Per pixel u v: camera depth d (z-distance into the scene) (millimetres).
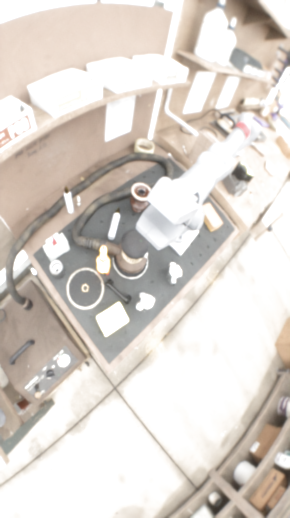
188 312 1521
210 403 1424
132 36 235
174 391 1432
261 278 1603
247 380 1457
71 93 262
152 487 1312
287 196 1850
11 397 1214
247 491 871
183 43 281
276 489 731
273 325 1540
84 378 1426
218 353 1483
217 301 1545
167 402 1419
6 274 604
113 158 701
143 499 1292
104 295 612
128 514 1266
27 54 184
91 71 295
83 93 276
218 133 752
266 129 848
